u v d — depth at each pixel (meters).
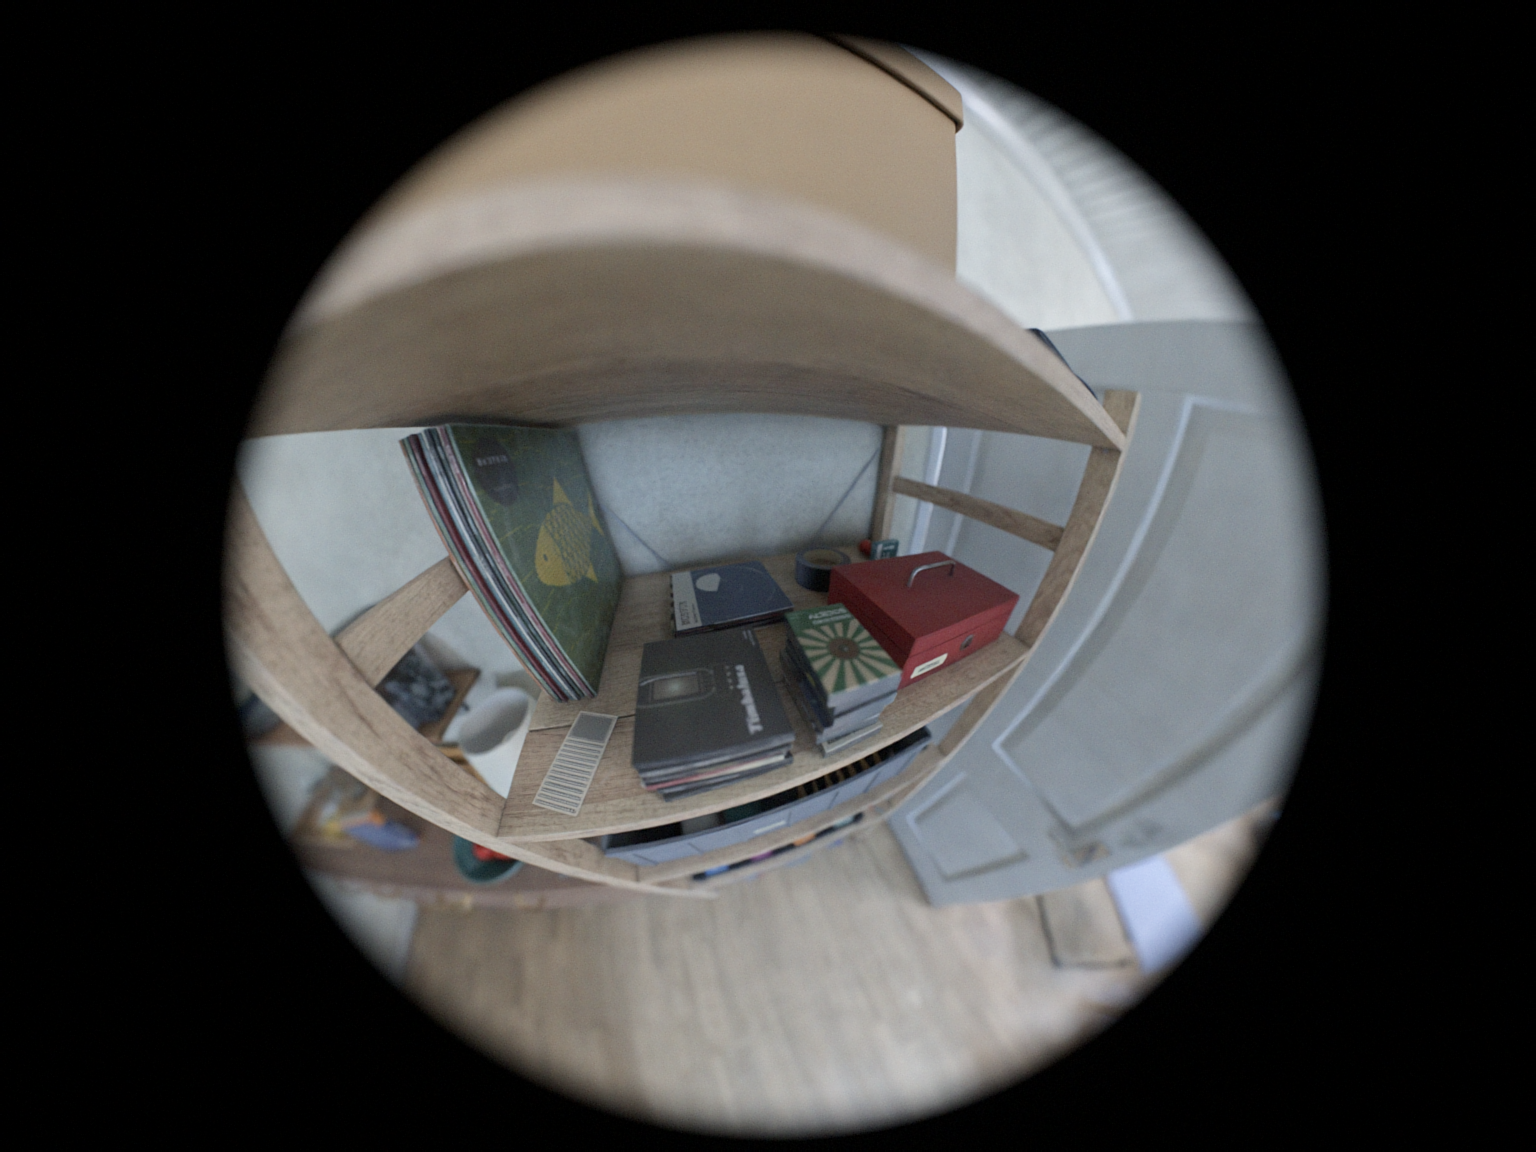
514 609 0.201
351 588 0.280
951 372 0.131
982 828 0.603
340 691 0.057
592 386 0.165
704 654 0.262
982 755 0.637
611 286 0.054
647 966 0.554
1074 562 0.273
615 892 0.548
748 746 0.183
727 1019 0.415
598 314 0.068
